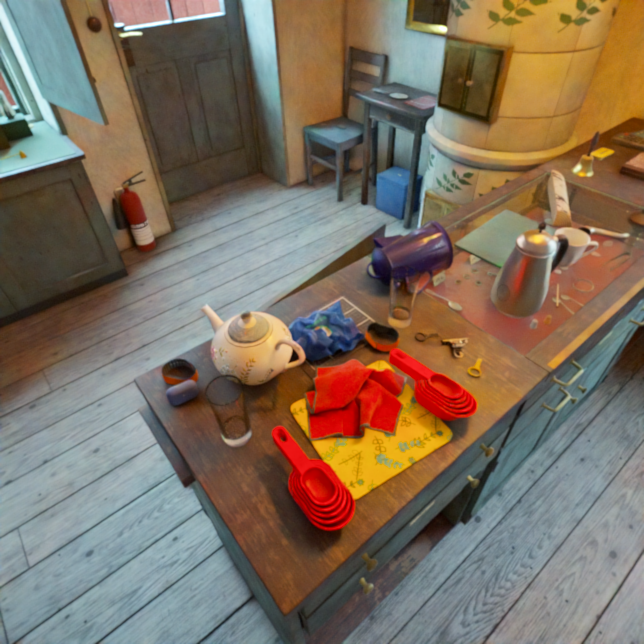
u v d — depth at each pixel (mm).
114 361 2181
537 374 921
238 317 882
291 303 1103
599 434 1823
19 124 2251
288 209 3227
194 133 3162
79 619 1390
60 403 2003
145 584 1457
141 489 1697
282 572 659
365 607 1309
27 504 1664
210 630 1360
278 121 3155
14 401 2016
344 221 3088
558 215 1309
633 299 1122
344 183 3505
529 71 1653
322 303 1096
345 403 848
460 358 958
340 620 1287
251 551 682
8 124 2223
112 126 2464
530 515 1591
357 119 3370
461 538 1539
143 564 1502
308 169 3399
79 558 1521
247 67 3121
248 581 1291
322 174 3629
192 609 1402
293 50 2911
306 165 3491
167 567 1493
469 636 1334
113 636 1355
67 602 1425
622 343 1620
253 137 3477
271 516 720
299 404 875
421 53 2684
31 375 2127
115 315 2429
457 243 1266
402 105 2563
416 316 1058
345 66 3220
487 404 869
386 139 3229
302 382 920
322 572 658
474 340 996
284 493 748
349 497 695
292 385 915
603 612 1380
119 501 1664
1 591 1453
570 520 1575
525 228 1315
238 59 3081
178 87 2938
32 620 1391
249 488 756
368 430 828
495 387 899
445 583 1439
